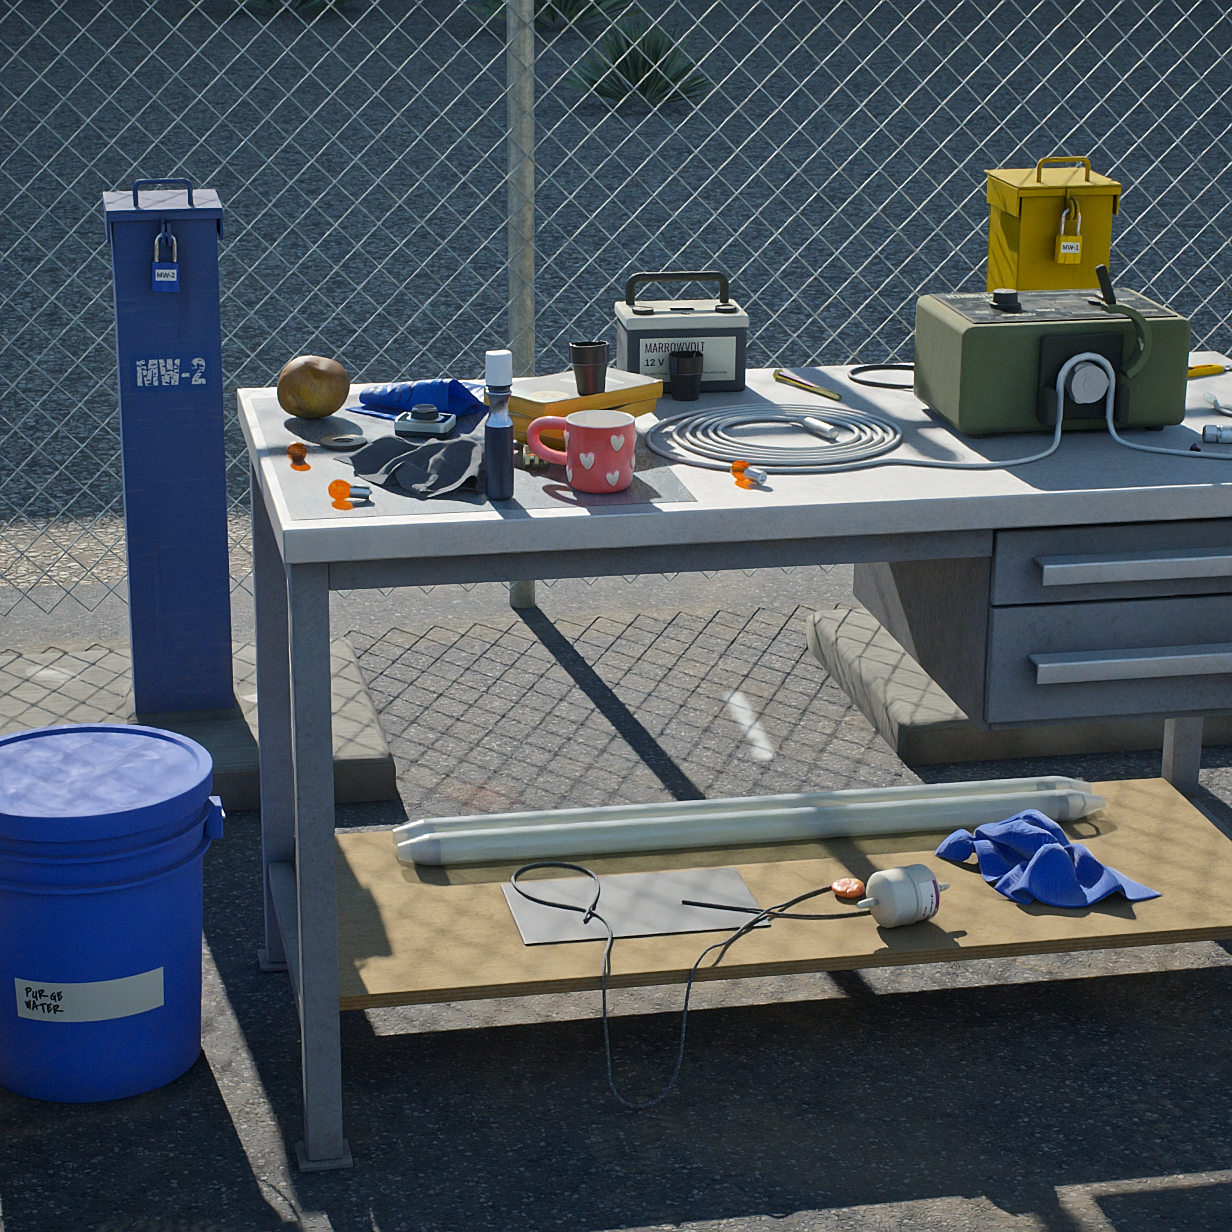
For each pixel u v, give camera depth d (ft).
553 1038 11.568
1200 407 11.445
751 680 15.844
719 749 14.791
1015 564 10.376
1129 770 14.542
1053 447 10.723
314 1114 10.474
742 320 11.535
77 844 10.614
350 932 11.195
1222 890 11.659
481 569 9.988
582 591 17.414
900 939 11.171
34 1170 10.496
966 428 10.838
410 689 15.656
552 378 10.880
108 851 10.659
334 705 14.712
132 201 13.886
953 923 11.322
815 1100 11.069
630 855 11.967
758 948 11.080
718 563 10.160
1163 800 12.617
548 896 11.528
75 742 11.344
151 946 10.893
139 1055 11.006
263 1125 10.841
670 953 11.029
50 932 10.738
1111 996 11.985
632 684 15.764
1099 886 11.518
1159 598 10.557
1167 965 12.285
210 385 14.019
